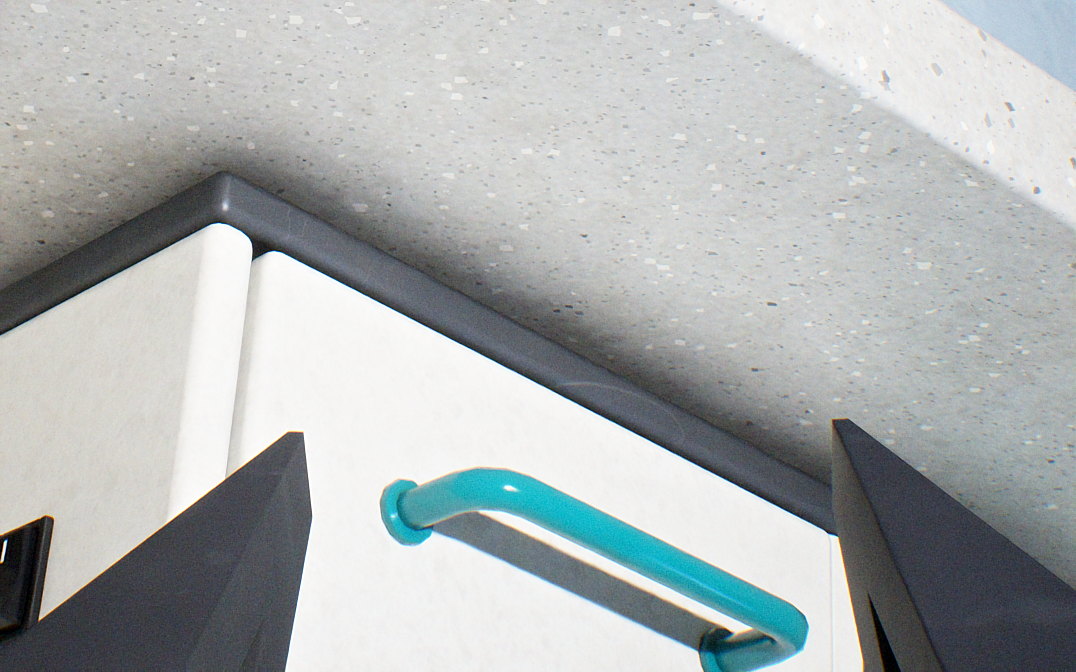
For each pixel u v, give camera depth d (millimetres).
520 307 723
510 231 691
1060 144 668
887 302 702
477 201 681
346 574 637
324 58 636
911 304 701
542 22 615
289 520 261
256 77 645
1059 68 725
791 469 764
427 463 668
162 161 680
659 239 687
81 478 652
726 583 669
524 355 709
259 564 249
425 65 634
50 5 629
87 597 236
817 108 633
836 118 635
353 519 645
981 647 217
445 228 693
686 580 663
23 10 632
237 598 241
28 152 683
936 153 643
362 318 673
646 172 662
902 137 639
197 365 637
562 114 645
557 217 684
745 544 735
